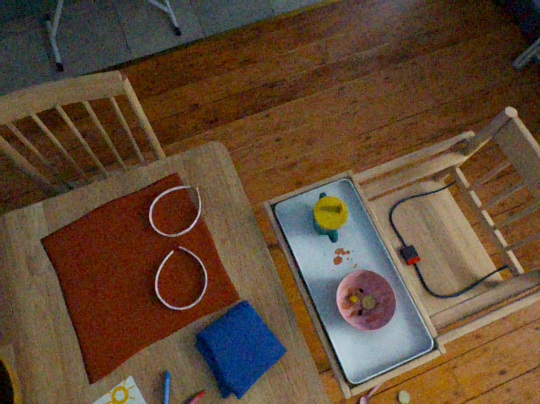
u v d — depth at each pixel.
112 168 1.879
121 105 2.005
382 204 1.217
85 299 0.935
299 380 0.874
